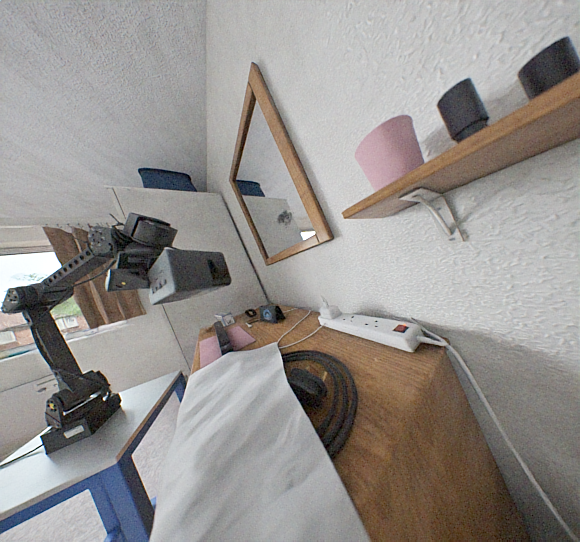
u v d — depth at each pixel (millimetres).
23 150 794
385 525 128
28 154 817
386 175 196
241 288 994
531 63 123
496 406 260
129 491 315
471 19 163
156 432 939
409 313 324
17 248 1270
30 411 1020
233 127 648
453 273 245
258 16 368
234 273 994
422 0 183
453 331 272
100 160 941
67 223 1359
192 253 161
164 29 541
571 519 234
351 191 333
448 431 210
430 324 298
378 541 121
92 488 492
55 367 392
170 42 571
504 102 164
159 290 171
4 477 332
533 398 222
